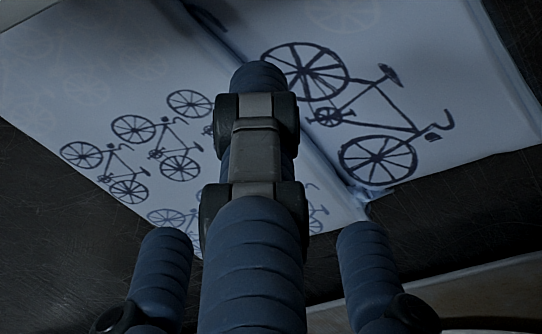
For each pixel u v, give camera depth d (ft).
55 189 1.342
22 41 0.976
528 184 1.259
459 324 1.655
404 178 1.212
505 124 1.088
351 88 1.066
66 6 0.921
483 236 1.390
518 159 1.208
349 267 0.724
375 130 1.127
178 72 1.020
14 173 1.310
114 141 1.137
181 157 1.171
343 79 1.054
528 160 1.209
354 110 1.102
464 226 1.367
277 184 0.457
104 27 0.957
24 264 1.565
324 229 1.273
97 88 1.054
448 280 1.388
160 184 1.221
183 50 0.978
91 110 1.087
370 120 1.112
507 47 1.020
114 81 1.043
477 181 1.259
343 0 0.921
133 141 1.138
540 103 1.103
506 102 1.045
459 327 1.666
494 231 1.375
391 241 1.419
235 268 0.383
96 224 1.427
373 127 1.123
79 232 1.453
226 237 0.405
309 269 1.517
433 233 1.391
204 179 1.215
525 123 1.077
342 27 0.963
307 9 0.941
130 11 0.928
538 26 0.987
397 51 0.987
